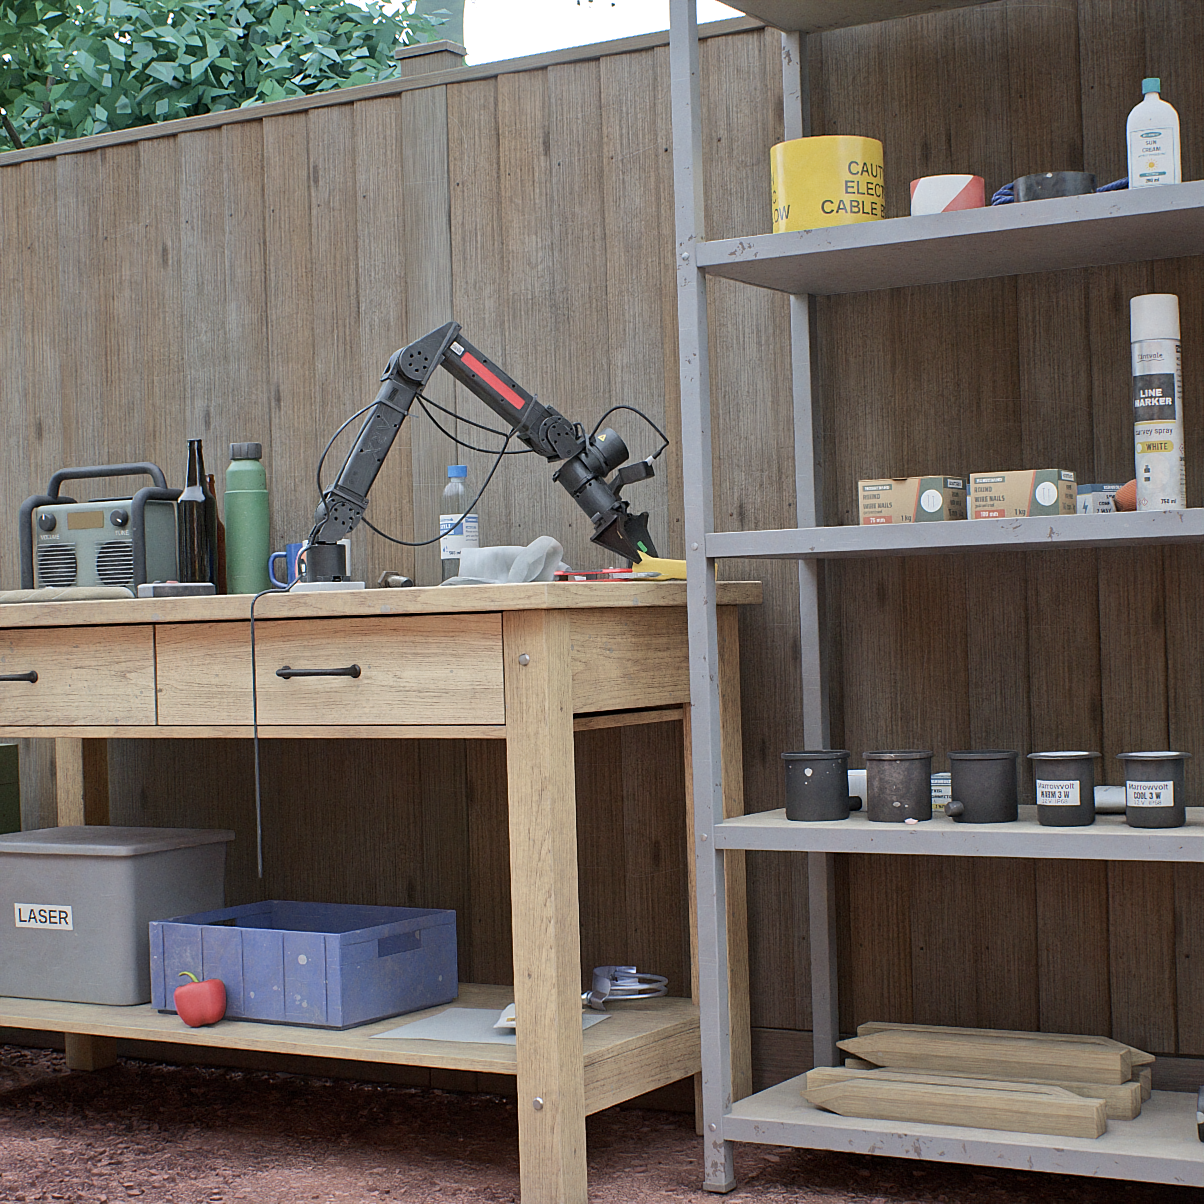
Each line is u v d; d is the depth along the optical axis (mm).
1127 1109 3123
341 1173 3427
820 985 3565
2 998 3871
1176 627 3328
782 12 3461
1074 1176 3277
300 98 4154
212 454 4278
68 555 4153
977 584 3488
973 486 3113
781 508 3659
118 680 3553
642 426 3795
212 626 3452
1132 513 2925
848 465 3598
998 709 3474
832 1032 3561
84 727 3594
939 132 3517
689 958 3755
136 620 3475
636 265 3798
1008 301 3462
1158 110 3004
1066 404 3414
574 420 3862
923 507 3154
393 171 4057
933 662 3529
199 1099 4014
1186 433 3319
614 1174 3380
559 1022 3142
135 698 3534
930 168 3524
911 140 3538
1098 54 3380
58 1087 4131
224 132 4253
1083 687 3406
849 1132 3140
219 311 4268
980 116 3480
